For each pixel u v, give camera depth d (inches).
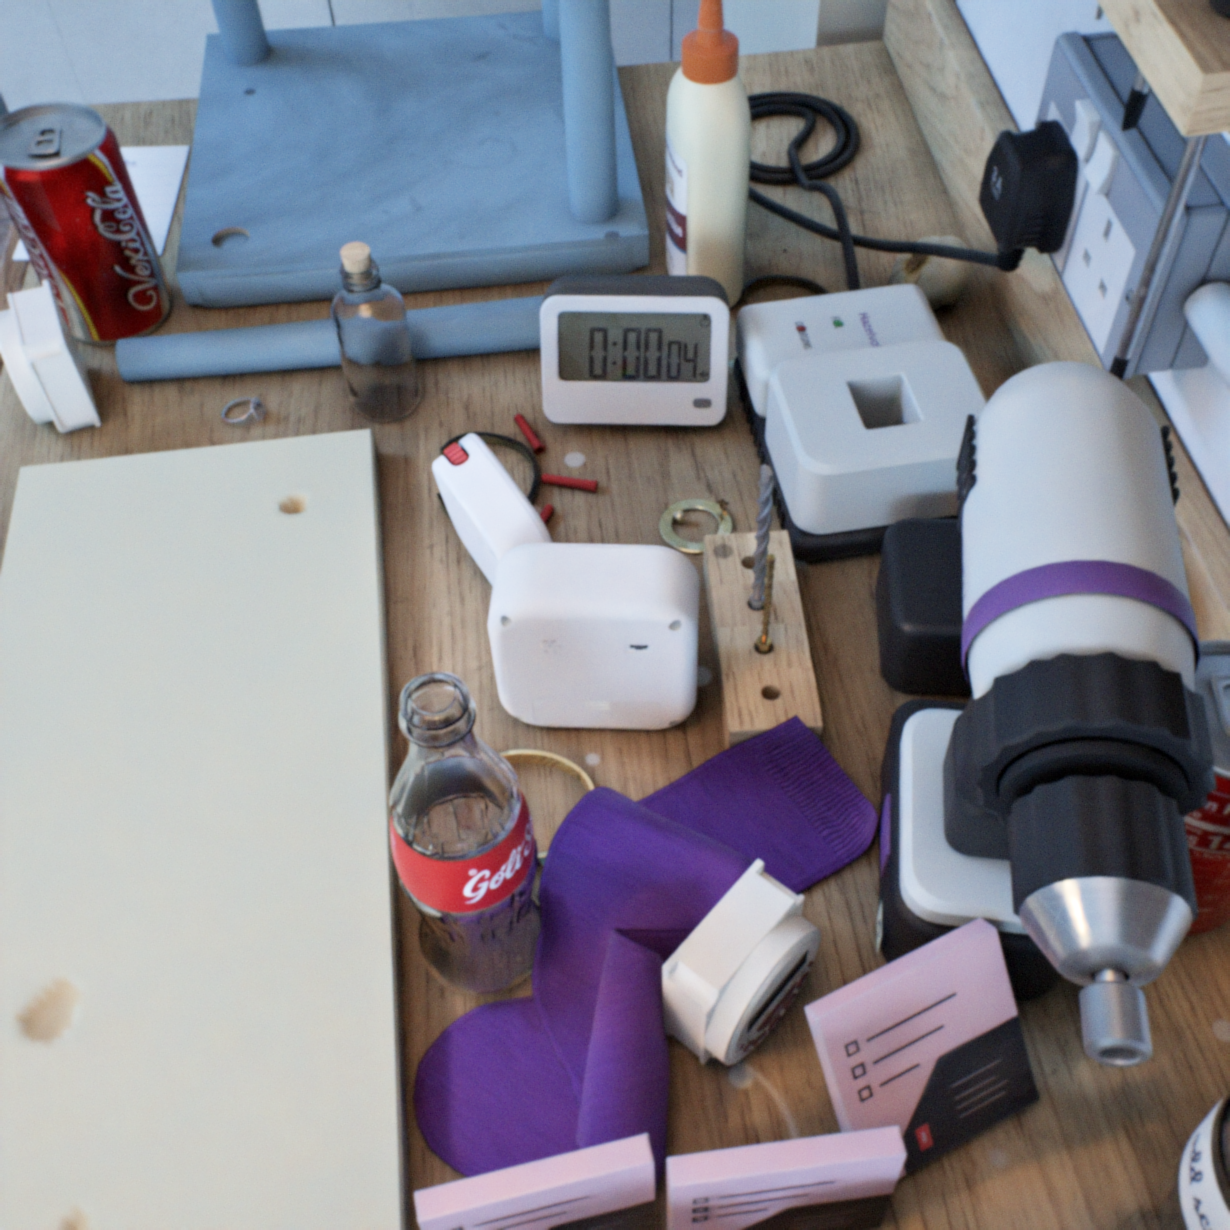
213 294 32.79
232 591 26.61
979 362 31.22
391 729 25.31
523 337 31.33
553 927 21.98
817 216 34.90
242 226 33.43
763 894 20.32
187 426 30.65
